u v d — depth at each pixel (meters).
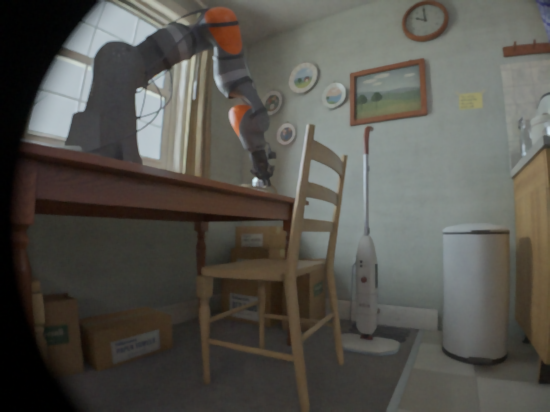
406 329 1.595
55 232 1.080
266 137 2.152
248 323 1.699
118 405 0.767
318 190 0.958
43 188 0.492
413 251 1.642
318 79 1.975
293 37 2.092
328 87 1.916
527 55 1.400
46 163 0.496
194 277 1.800
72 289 1.137
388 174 1.727
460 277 1.171
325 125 1.934
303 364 0.841
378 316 1.700
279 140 2.074
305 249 1.958
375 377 1.046
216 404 0.844
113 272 1.325
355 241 1.801
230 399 0.879
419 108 1.654
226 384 0.976
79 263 1.175
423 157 1.641
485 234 1.123
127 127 0.780
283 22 2.035
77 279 1.162
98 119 0.675
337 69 1.913
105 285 1.284
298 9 1.900
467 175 1.532
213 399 0.872
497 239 1.119
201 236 1.660
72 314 0.929
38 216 1.011
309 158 0.861
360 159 1.811
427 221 1.616
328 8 1.893
